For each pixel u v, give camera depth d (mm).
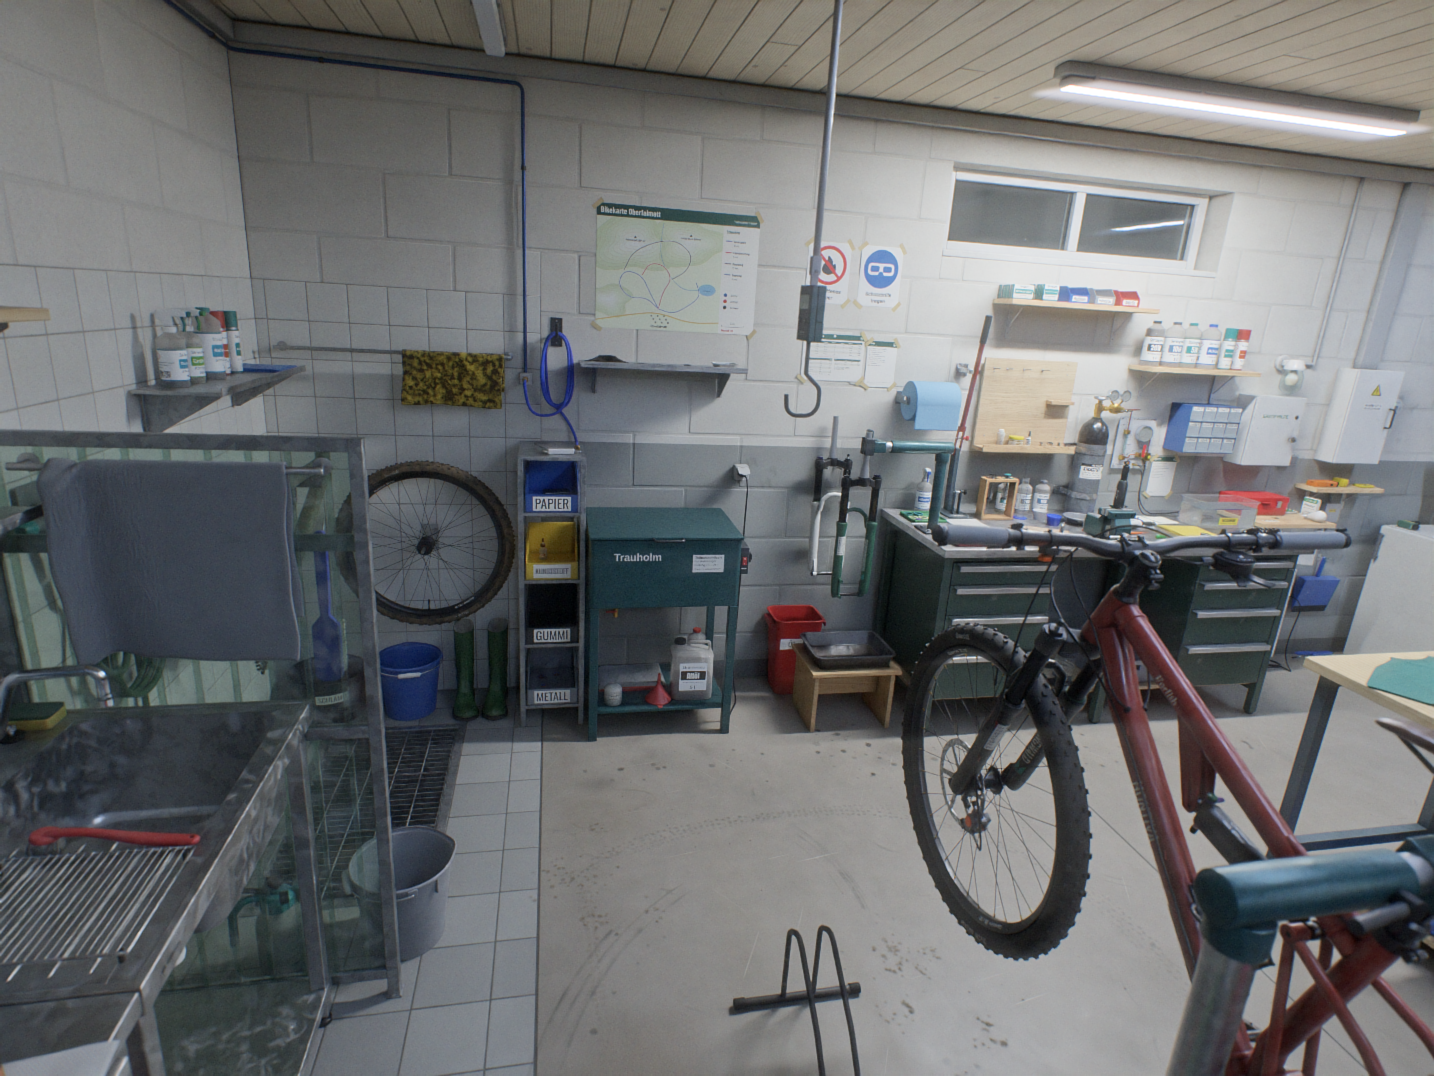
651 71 3115
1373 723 3927
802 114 3289
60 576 1515
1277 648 4700
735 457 3657
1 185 1666
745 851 2719
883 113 3316
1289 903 763
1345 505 4493
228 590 1635
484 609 3616
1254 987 2283
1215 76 2751
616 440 3519
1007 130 3445
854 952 2318
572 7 2479
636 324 3392
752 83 3194
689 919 2403
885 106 3310
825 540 3875
